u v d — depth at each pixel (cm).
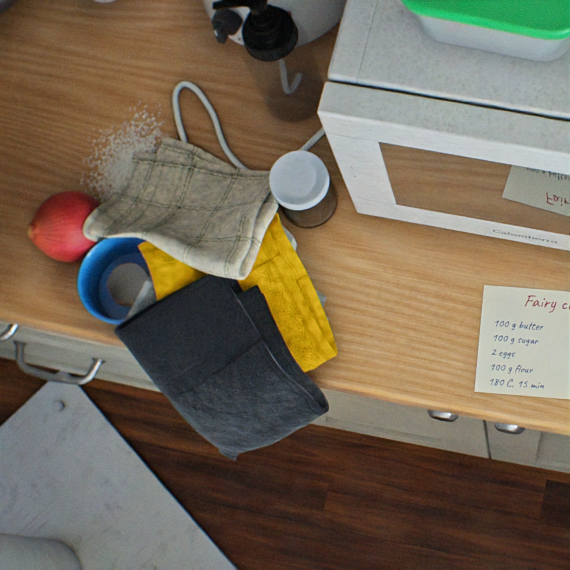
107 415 203.9
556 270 116.2
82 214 111.7
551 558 196.5
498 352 114.1
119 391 205.0
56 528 197.5
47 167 120.0
